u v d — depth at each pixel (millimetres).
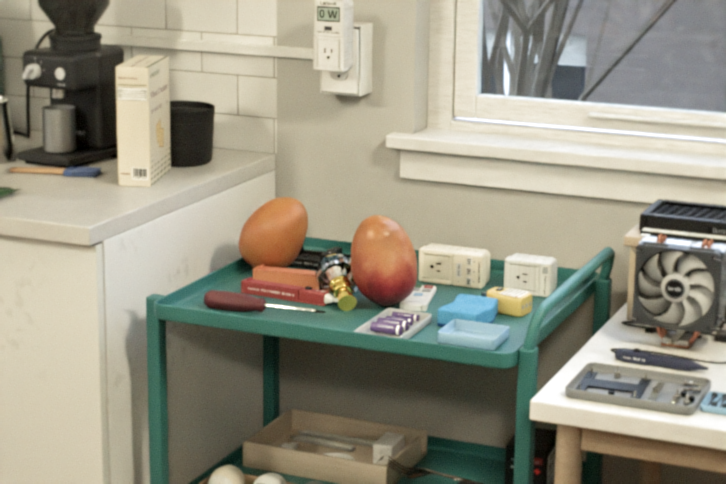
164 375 2580
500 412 2947
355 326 2481
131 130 2698
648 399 2162
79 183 2739
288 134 2991
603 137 2824
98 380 2525
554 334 2871
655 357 2307
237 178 2874
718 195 2688
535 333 2302
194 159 2876
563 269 2742
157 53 3062
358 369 3043
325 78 2873
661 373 2248
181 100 2959
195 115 2852
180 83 3057
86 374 2532
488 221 2873
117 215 2520
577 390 2171
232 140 3040
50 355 2551
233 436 2973
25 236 2494
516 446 2348
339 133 2949
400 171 2906
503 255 2876
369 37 2869
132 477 2647
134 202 2607
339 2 2779
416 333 2450
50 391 2567
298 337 2418
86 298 2499
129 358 2596
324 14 2794
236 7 2975
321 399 3090
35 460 2610
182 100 2959
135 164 2712
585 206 2796
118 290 2541
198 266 2776
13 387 2594
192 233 2744
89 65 2841
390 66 2880
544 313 2308
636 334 2459
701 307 2344
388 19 2862
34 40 3164
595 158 2733
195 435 2834
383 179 2935
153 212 2615
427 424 3012
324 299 2580
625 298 2804
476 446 2882
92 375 2527
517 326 2491
